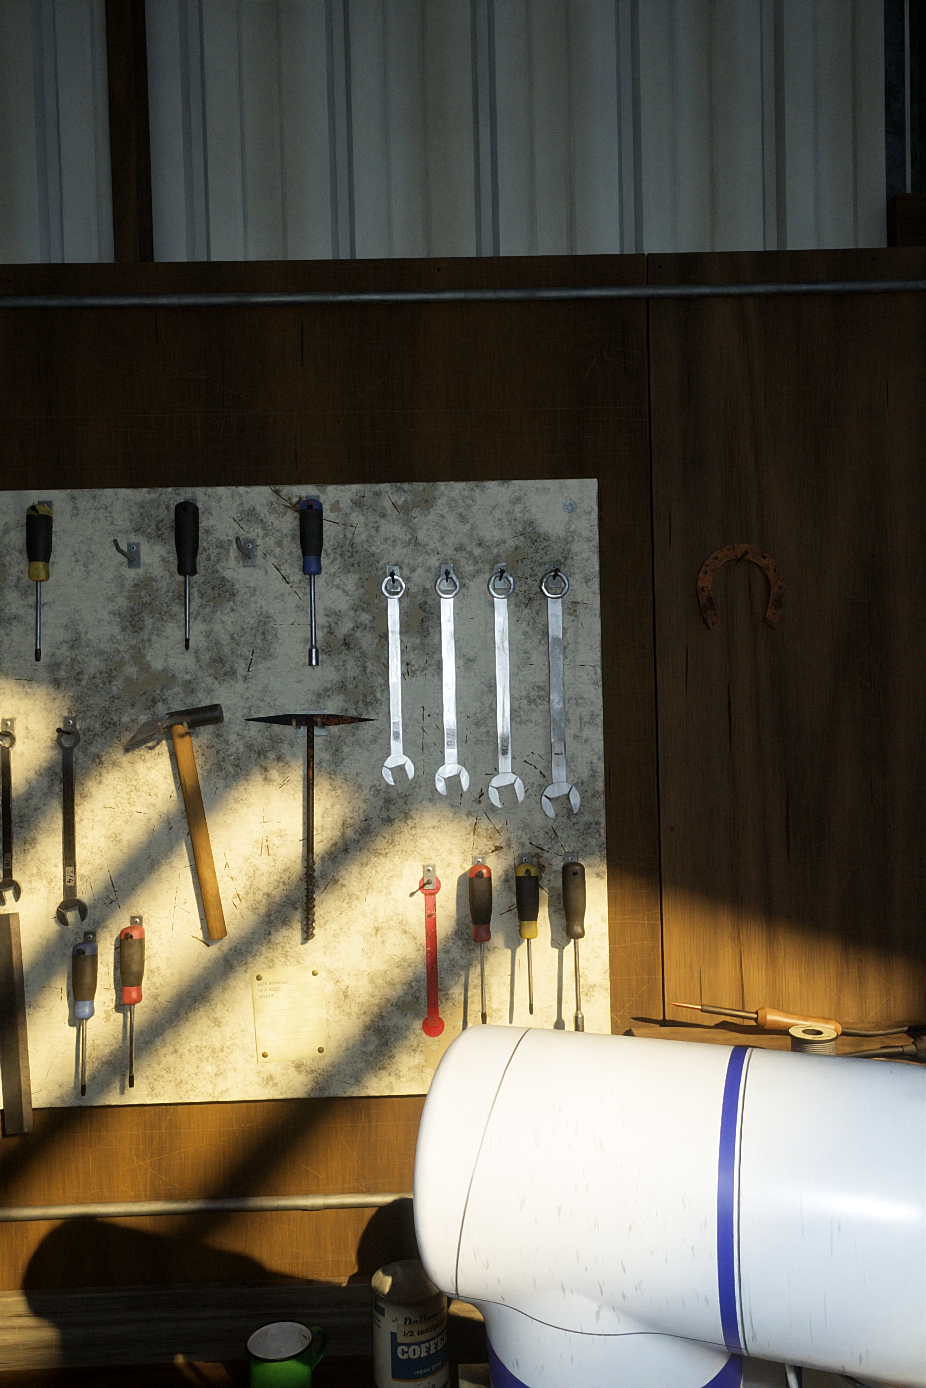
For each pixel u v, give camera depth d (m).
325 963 1.555
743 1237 0.474
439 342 1.572
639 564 1.580
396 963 1.557
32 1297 1.552
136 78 1.678
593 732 1.558
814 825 1.589
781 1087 0.507
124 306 1.545
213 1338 1.556
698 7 1.765
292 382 1.569
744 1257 0.473
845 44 1.769
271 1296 1.557
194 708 1.526
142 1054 1.552
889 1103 0.489
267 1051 1.553
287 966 1.554
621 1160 0.500
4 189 1.749
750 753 1.586
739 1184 0.503
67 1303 1.552
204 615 1.547
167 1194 1.578
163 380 1.566
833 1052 1.354
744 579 1.583
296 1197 1.567
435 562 1.552
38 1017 1.549
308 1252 1.582
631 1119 0.509
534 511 1.554
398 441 1.572
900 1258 0.453
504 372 1.574
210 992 1.553
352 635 1.551
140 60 1.705
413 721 1.554
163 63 1.751
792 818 1.588
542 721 1.557
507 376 1.574
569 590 1.556
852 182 1.772
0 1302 1.550
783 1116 0.493
